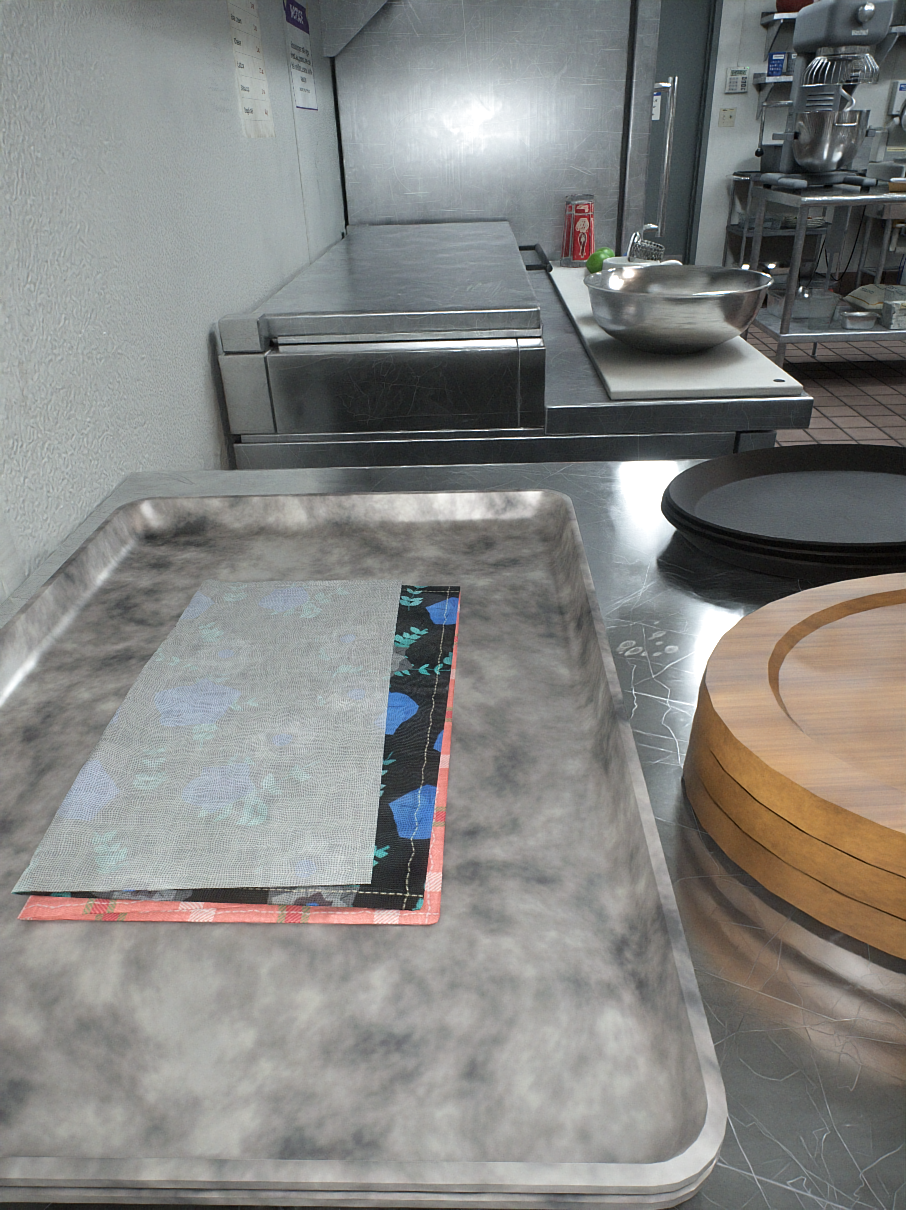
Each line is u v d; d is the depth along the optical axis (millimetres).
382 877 316
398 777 365
